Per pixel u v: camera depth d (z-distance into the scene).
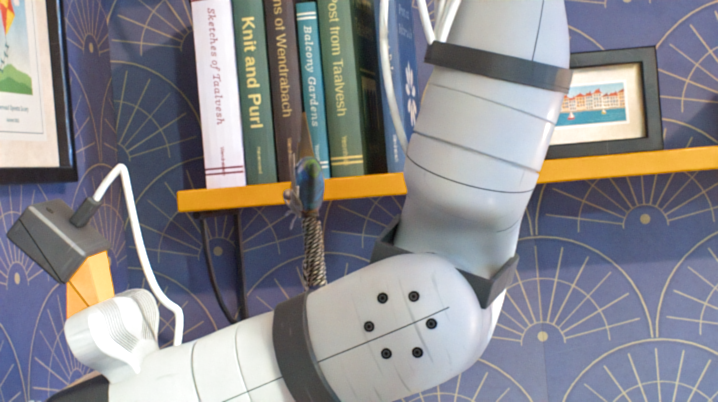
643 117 1.620
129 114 1.813
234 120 1.602
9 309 1.474
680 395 1.692
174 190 1.804
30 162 1.528
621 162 1.503
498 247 0.761
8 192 1.493
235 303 1.792
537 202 1.718
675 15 1.682
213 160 1.606
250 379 0.738
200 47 1.607
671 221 1.689
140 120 1.810
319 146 1.585
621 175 1.504
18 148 1.501
